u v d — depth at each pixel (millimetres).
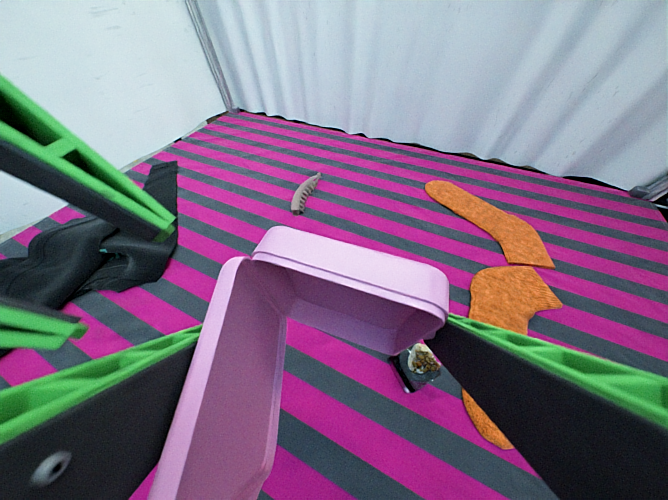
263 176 510
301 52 534
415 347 218
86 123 461
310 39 507
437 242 383
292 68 579
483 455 217
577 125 428
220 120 699
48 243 343
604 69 366
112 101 481
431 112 522
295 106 661
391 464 215
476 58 414
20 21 355
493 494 202
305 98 619
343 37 482
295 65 570
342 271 64
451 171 512
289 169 526
